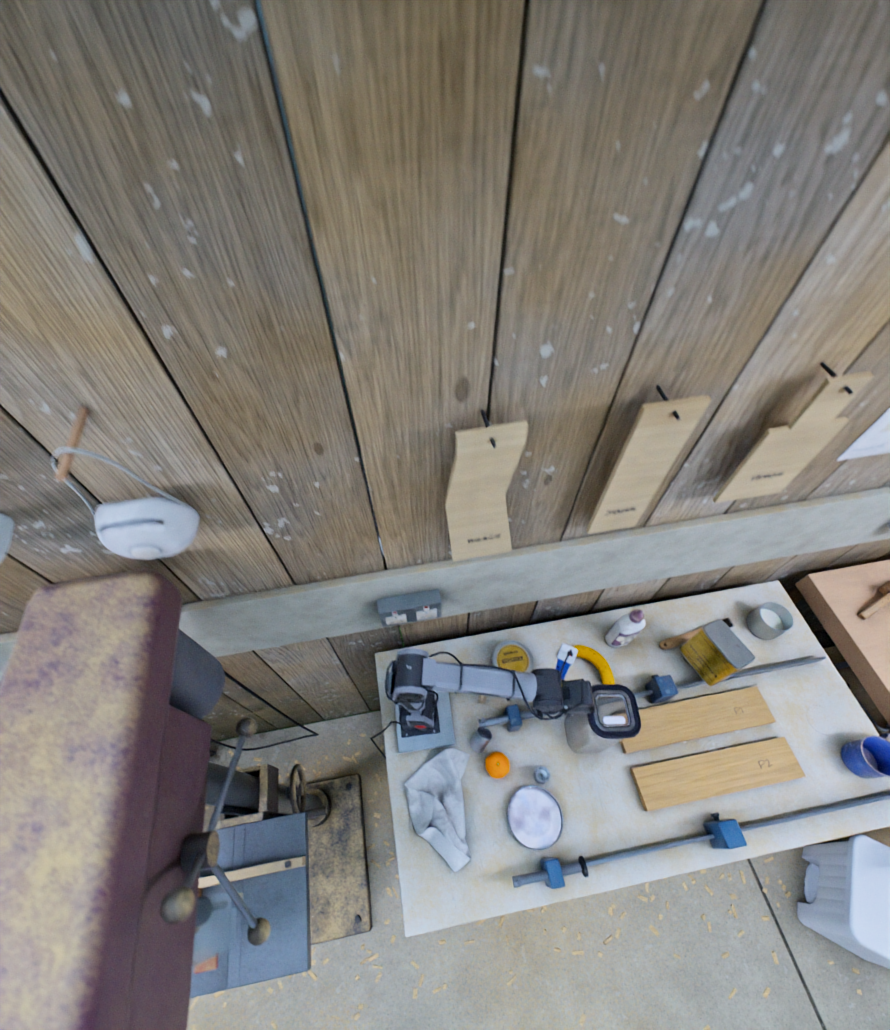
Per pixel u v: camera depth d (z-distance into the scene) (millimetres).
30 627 689
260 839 1110
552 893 1058
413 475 801
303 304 525
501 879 1074
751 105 444
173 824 714
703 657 1235
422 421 702
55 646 672
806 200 529
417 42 370
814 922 1578
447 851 1083
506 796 1165
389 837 1815
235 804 1088
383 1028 1529
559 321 602
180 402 602
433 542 992
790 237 562
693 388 747
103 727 610
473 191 463
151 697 665
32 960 486
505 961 1612
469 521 844
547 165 455
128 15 333
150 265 466
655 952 1617
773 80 431
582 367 671
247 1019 1548
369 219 467
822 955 1603
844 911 1464
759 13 395
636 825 1126
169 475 702
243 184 425
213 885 1064
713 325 651
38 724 614
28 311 481
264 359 573
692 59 408
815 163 498
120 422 610
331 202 449
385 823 1841
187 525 686
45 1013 464
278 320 535
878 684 1291
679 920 1662
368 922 1632
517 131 430
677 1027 1516
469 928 1662
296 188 436
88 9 327
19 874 526
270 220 452
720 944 1624
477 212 479
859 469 1057
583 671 1330
